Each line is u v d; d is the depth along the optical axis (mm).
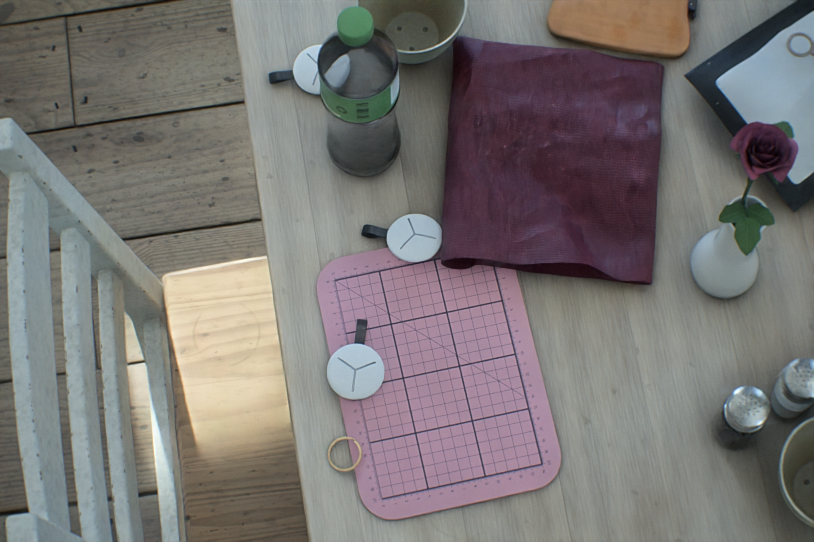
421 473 1522
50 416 1472
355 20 1393
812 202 1602
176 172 2431
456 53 1630
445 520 1512
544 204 1588
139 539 1687
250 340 1875
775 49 1613
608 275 1567
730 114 1591
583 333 1564
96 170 2434
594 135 1606
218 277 1898
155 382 1884
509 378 1549
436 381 1548
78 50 2494
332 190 1611
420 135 1628
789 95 1590
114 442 1695
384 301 1573
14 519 1365
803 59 1604
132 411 2322
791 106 1586
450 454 1527
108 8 2520
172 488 1847
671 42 1643
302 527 1809
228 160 2436
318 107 1638
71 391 1591
